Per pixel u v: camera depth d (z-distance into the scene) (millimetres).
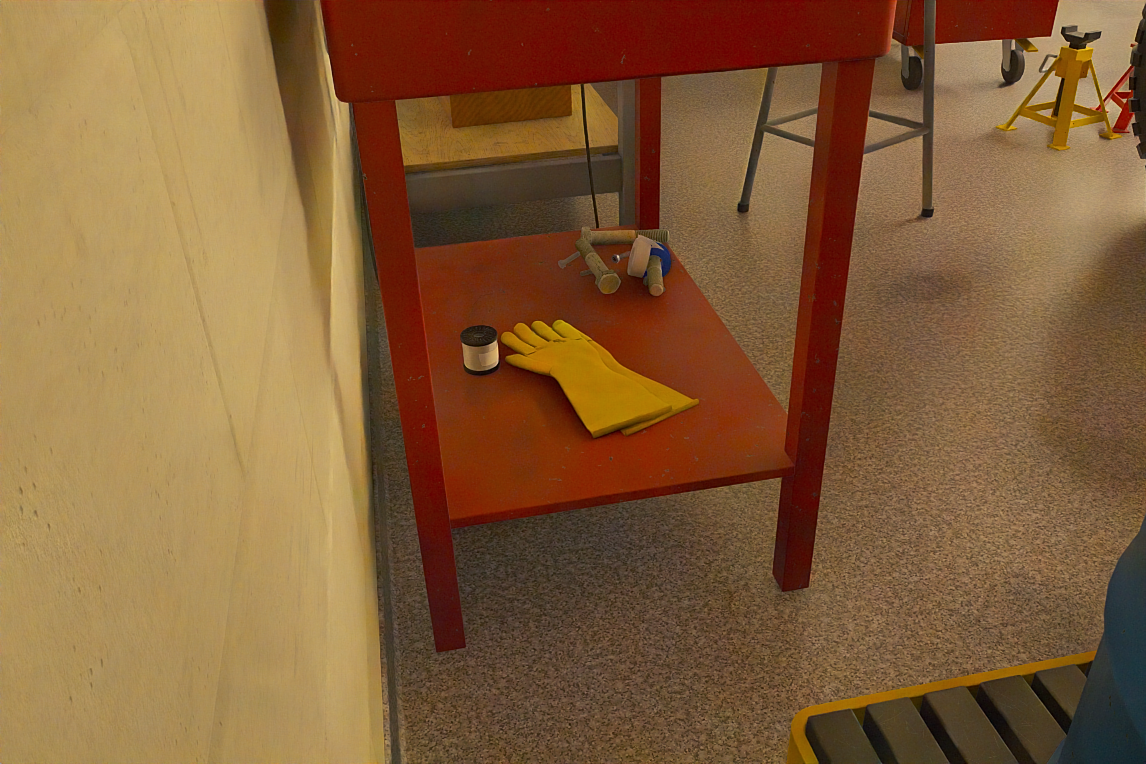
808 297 1015
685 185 2416
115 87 307
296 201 803
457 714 1077
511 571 1267
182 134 396
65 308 237
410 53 787
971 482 1393
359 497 1029
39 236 226
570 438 1179
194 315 374
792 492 1137
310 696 528
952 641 1144
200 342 378
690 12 816
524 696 1095
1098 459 1430
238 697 360
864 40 859
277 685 438
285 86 837
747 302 1880
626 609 1204
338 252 1216
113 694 234
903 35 2923
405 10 770
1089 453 1442
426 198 1880
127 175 307
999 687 926
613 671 1122
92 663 224
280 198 697
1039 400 1565
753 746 1030
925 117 2092
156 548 285
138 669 255
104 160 285
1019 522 1318
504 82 814
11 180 215
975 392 1590
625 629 1176
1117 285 1893
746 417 1205
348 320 1231
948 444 1472
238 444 427
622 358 1335
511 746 1040
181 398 337
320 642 594
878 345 1727
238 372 448
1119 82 2730
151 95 352
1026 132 2675
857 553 1276
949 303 1852
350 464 973
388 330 923
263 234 588
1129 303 1830
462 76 805
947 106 2896
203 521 345
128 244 298
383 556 1193
